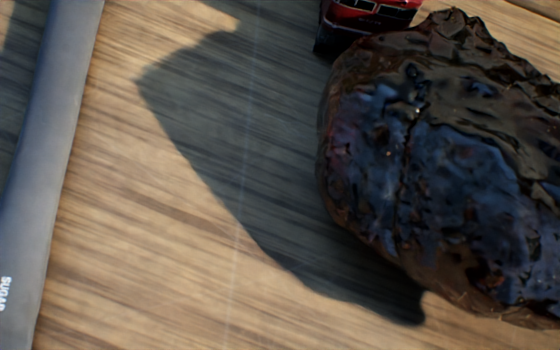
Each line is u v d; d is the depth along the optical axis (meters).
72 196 0.177
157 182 0.183
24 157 0.171
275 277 0.179
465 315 0.185
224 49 0.204
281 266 0.180
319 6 0.214
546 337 0.187
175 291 0.172
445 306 0.185
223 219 0.182
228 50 0.205
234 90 0.199
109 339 0.164
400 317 0.181
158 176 0.184
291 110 0.200
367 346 0.176
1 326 0.155
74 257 0.170
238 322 0.172
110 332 0.165
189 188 0.184
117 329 0.165
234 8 0.211
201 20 0.207
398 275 0.186
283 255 0.181
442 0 0.230
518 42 0.229
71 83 0.182
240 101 0.198
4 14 0.195
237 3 0.212
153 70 0.197
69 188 0.177
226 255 0.178
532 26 0.233
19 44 0.192
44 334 0.162
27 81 0.187
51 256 0.169
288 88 0.203
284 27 0.212
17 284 0.158
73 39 0.187
